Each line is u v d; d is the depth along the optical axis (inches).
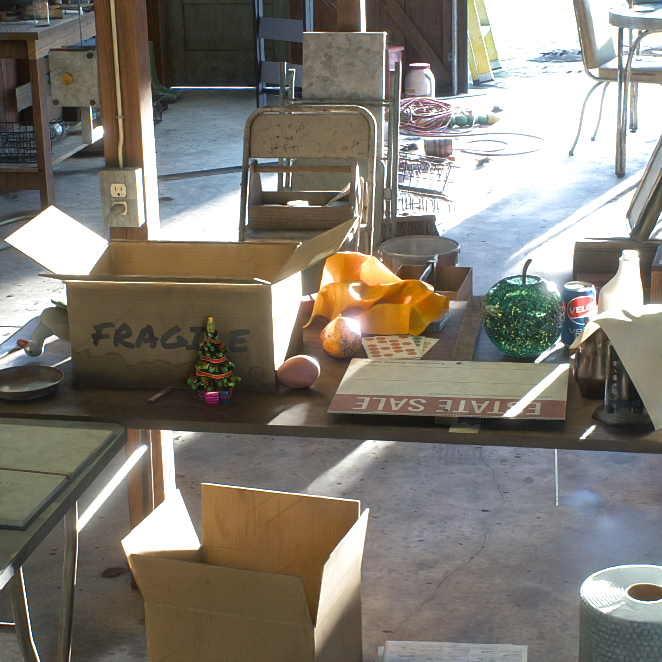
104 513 170.51
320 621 126.66
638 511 167.19
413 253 234.37
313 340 128.87
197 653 129.64
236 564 139.12
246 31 418.69
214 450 186.32
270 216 209.28
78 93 140.52
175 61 424.18
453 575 154.59
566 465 179.21
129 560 129.53
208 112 392.42
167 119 385.15
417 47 407.66
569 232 274.83
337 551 126.59
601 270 246.08
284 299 120.26
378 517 167.60
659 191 239.96
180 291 116.70
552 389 114.00
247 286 115.76
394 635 143.80
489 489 173.59
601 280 242.14
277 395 117.10
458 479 176.38
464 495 172.28
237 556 138.85
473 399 112.55
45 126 297.03
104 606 150.61
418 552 159.53
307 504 135.68
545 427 109.68
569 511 167.67
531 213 288.13
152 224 144.13
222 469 180.91
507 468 178.88
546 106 387.20
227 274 127.31
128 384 119.54
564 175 316.23
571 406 113.31
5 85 345.32
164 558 125.78
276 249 126.05
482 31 422.77
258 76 374.51
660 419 107.42
